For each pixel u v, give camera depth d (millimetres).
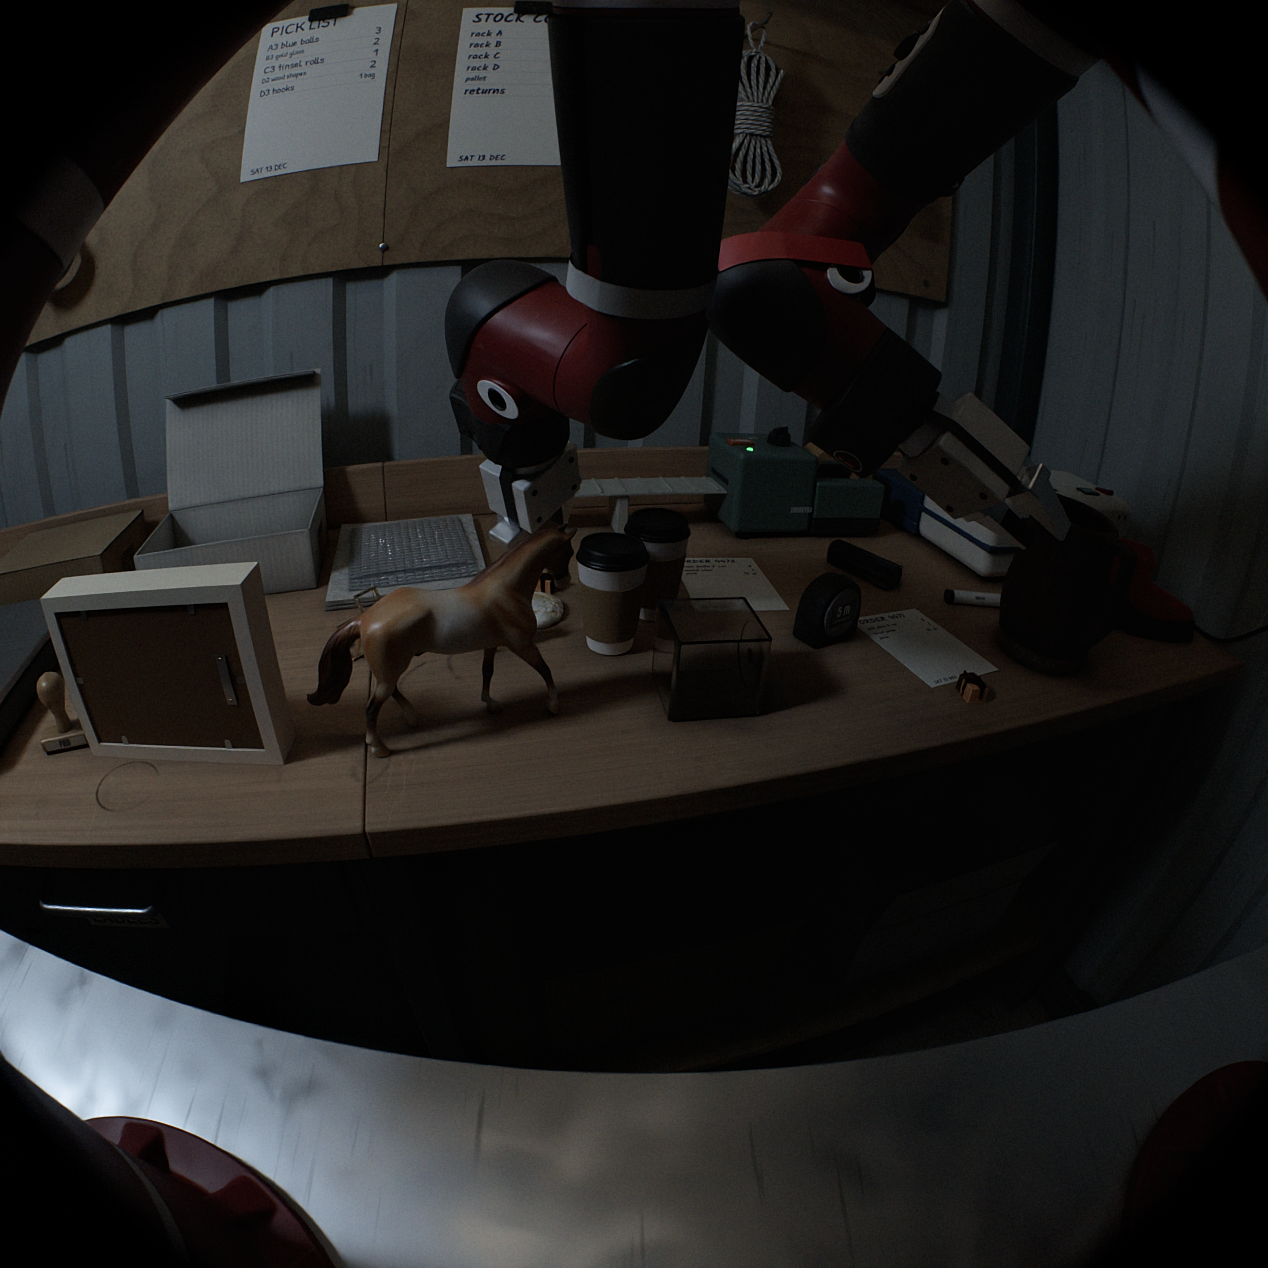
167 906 493
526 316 441
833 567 911
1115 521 918
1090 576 632
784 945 935
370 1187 230
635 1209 237
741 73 753
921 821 1301
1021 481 446
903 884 1297
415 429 1000
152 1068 252
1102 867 1009
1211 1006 295
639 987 885
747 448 926
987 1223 211
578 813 504
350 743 544
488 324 452
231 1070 268
